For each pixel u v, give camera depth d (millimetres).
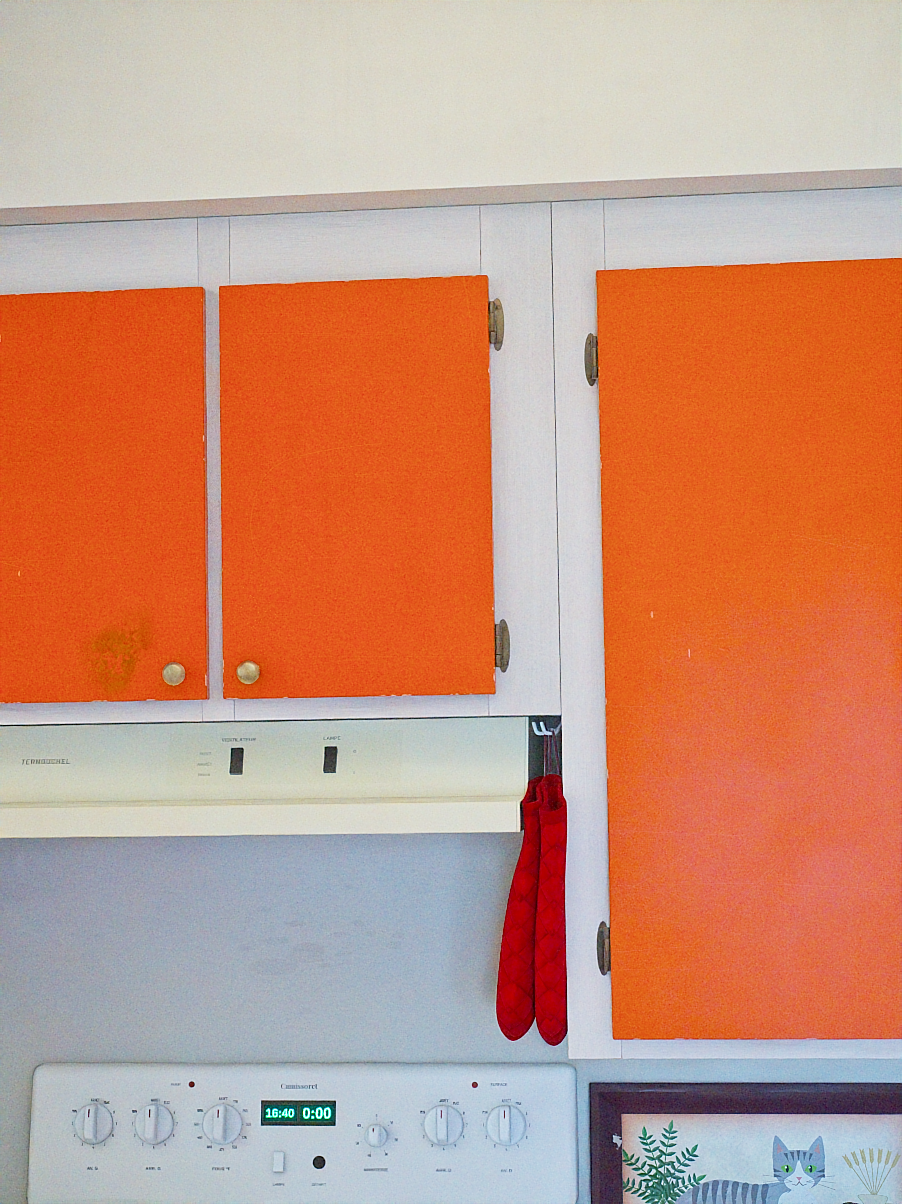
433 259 2710
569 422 2679
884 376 2619
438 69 2638
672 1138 2994
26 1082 3120
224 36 2671
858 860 2589
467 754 2756
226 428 2708
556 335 2687
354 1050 3068
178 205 2690
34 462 2734
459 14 2639
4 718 2739
